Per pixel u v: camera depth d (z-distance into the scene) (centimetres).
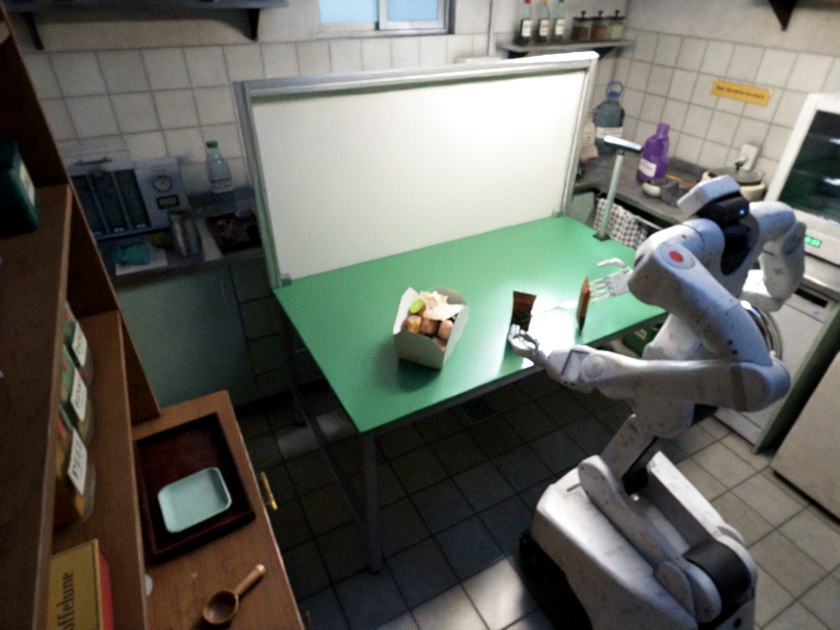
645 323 186.8
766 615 172.3
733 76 248.4
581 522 157.5
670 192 249.6
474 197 226.4
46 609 35.6
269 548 104.3
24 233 79.7
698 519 149.7
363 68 236.3
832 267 195.1
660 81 282.8
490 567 184.2
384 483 212.9
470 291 196.6
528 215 249.1
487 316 182.9
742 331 88.5
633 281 103.3
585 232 242.0
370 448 143.8
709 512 161.3
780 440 236.5
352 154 187.4
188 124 213.8
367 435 140.3
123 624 60.3
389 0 234.8
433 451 227.3
